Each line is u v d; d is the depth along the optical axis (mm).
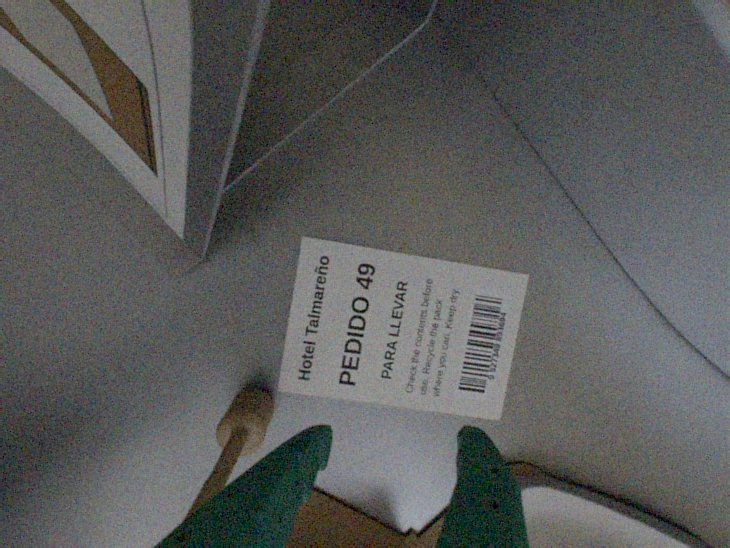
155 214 167
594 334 196
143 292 176
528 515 187
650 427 201
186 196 127
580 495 190
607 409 199
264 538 77
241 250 178
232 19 57
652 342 198
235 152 171
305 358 184
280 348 183
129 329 177
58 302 173
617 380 199
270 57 172
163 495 184
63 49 110
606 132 142
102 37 90
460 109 181
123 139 131
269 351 183
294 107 172
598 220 181
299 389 185
